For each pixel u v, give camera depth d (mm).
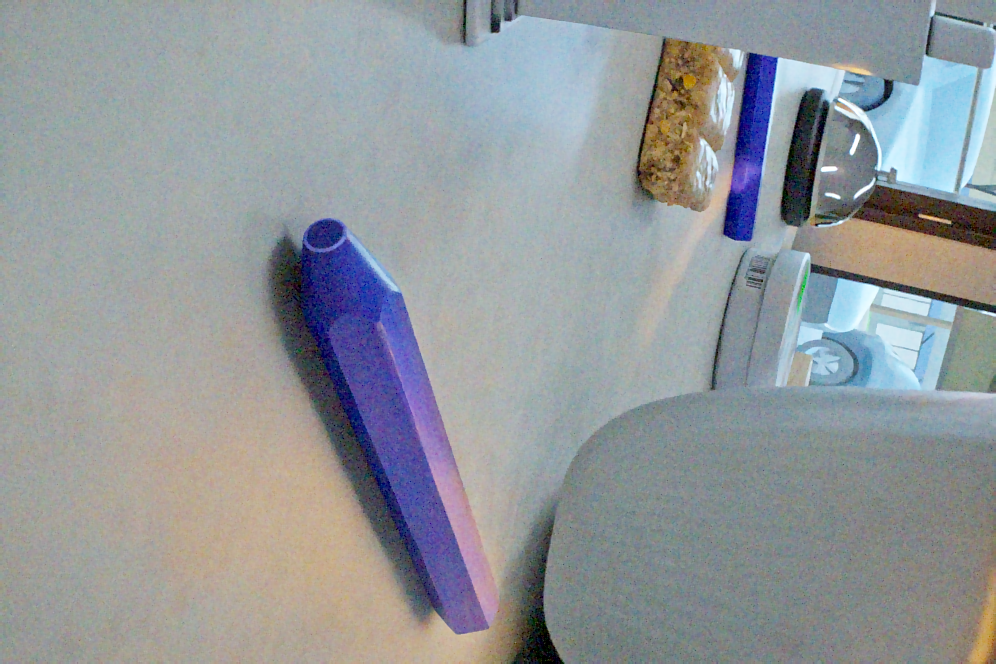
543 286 272
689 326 476
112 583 134
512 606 312
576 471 72
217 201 138
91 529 128
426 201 197
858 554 55
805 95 693
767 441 61
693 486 63
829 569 56
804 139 676
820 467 58
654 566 63
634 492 66
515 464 284
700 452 64
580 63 260
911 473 54
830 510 56
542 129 246
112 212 119
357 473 196
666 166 328
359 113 167
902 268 3630
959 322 3726
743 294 562
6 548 113
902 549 53
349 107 164
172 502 143
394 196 185
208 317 142
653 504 65
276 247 154
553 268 276
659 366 433
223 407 150
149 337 131
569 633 70
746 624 58
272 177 149
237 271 146
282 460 169
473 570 227
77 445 122
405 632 236
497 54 212
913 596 52
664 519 64
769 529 58
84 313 119
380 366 168
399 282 195
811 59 185
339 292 155
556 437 315
